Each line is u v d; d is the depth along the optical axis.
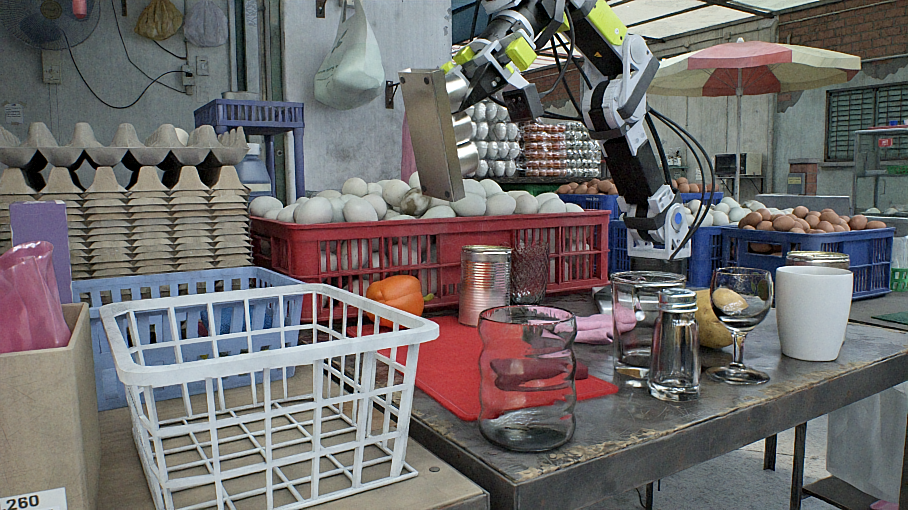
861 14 6.259
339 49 1.878
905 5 5.898
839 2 6.435
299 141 1.399
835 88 6.550
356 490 0.420
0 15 3.270
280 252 0.992
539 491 0.448
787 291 0.712
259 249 1.119
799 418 0.622
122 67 3.604
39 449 0.338
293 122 1.386
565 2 0.825
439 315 0.992
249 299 0.587
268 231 1.019
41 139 0.733
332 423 0.549
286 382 0.665
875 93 6.178
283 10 1.977
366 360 0.406
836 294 0.686
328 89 1.871
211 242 0.833
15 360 0.329
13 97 3.338
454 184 0.735
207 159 0.902
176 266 0.814
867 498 1.553
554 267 1.149
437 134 0.712
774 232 1.624
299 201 1.128
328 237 0.912
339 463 0.462
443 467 0.462
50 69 3.372
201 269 0.823
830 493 1.587
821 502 2.125
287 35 1.985
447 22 2.276
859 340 0.794
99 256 0.762
